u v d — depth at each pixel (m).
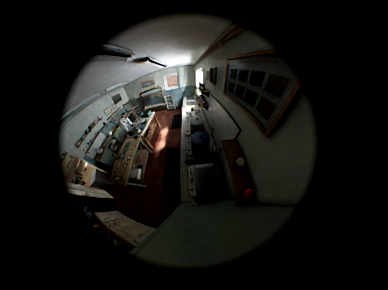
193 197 0.742
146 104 3.574
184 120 1.710
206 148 1.043
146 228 0.655
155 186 1.570
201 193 0.627
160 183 1.629
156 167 1.923
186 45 0.424
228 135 0.726
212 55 0.511
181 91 3.222
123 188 1.406
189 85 2.957
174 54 0.719
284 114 0.111
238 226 0.107
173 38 0.242
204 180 0.707
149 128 2.587
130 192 1.369
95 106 1.015
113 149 1.854
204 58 0.800
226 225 0.141
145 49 0.309
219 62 0.463
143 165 1.743
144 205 1.191
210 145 1.217
